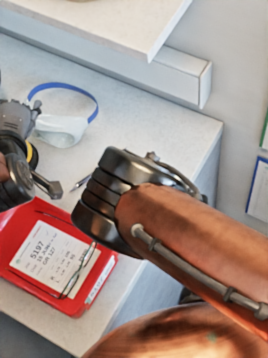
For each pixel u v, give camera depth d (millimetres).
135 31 735
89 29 745
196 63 995
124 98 1201
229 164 1294
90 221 498
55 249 1038
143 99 1194
